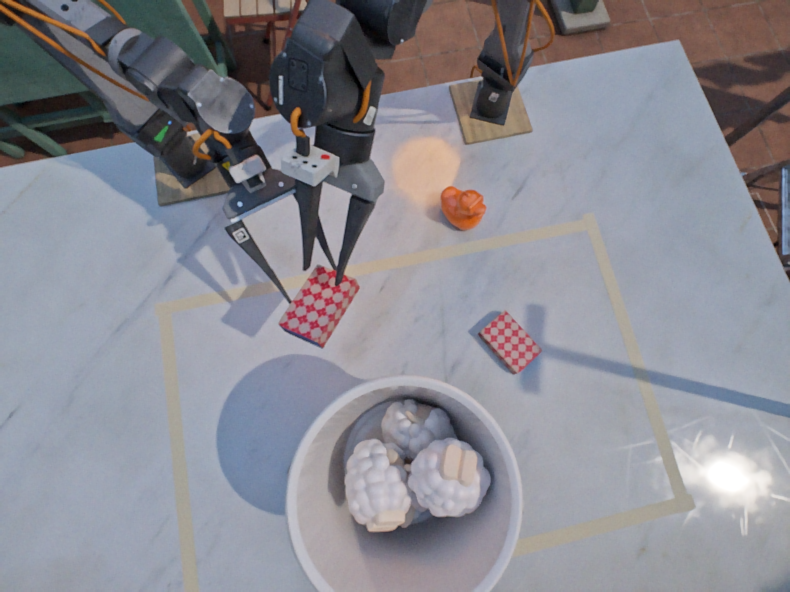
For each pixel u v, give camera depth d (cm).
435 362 77.6
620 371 77.7
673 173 87.4
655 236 84.0
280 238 82.8
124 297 79.6
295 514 47.6
